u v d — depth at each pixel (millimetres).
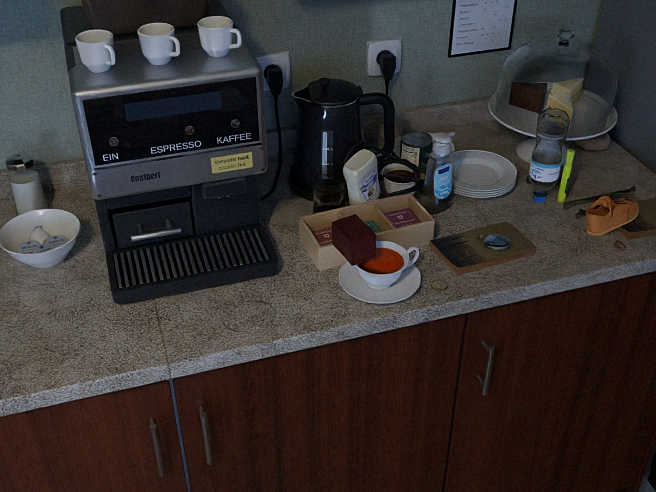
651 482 2041
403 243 1532
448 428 1666
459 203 1678
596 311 1597
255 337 1347
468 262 1489
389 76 1788
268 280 1471
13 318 1387
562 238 1576
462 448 1722
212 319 1384
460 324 1494
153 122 1265
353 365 1467
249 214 1532
